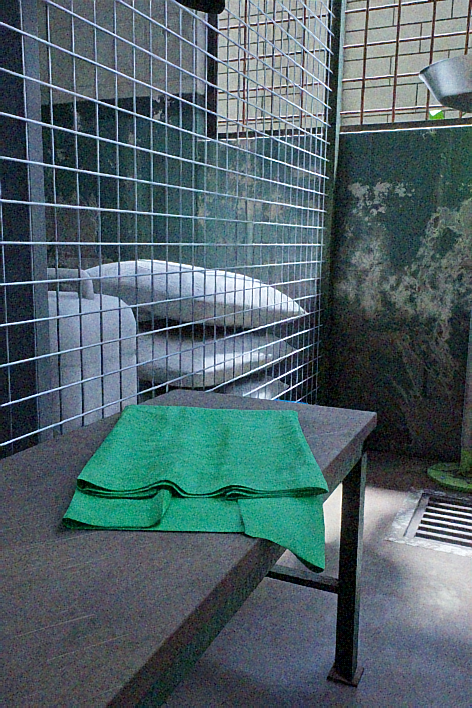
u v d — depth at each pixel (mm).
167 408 902
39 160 884
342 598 1030
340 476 841
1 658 394
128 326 1187
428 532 1547
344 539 1013
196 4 903
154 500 614
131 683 379
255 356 1749
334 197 2019
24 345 917
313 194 1901
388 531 1543
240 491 633
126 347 1186
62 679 376
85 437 829
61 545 537
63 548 532
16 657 395
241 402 1020
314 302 2001
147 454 736
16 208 886
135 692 384
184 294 1474
